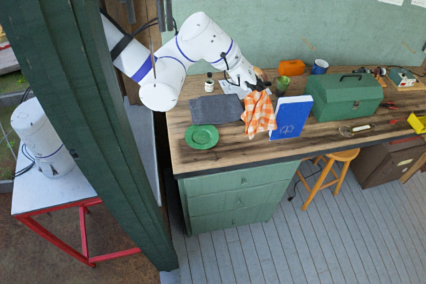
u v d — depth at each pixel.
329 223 1.828
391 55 1.546
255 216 1.610
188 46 0.687
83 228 1.588
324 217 1.859
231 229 1.790
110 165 0.594
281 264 1.638
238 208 1.462
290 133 1.123
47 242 1.619
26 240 1.602
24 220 0.882
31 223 0.922
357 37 1.384
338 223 1.827
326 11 1.217
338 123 1.223
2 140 2.042
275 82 1.393
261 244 1.727
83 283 1.475
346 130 1.196
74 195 0.903
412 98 1.409
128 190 0.699
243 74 0.782
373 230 1.785
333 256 1.668
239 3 1.116
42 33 0.304
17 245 1.566
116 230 1.734
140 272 1.564
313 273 1.596
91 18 0.342
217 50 0.697
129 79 1.247
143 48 0.618
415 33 1.409
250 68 0.824
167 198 1.919
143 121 1.311
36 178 0.934
